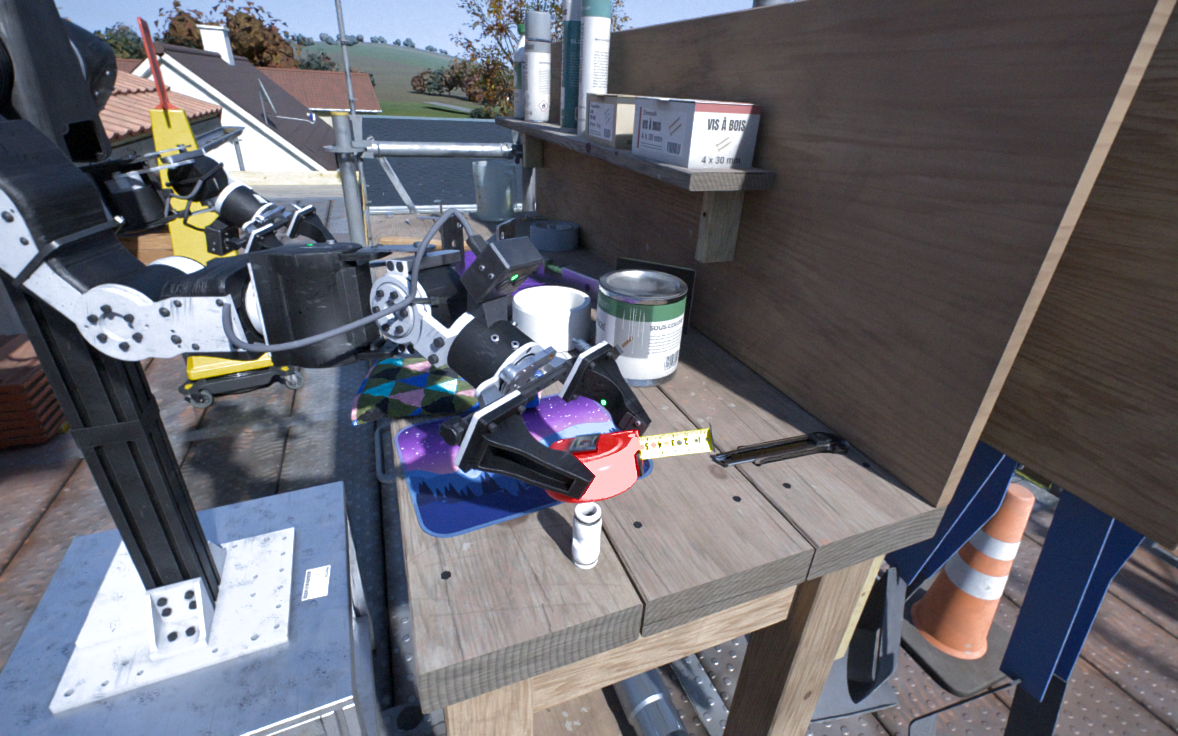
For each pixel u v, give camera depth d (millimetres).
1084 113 350
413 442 531
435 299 392
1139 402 445
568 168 1257
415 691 1145
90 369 573
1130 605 1451
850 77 512
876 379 527
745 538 440
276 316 402
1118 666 1284
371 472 1771
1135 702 1208
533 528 438
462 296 423
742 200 677
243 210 751
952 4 418
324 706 662
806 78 562
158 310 385
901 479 514
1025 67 377
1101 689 1231
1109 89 337
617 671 509
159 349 400
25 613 1258
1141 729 1155
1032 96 376
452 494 467
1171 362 423
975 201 420
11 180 355
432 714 1105
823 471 526
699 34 724
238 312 399
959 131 424
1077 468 492
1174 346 421
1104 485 474
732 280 723
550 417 584
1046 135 371
